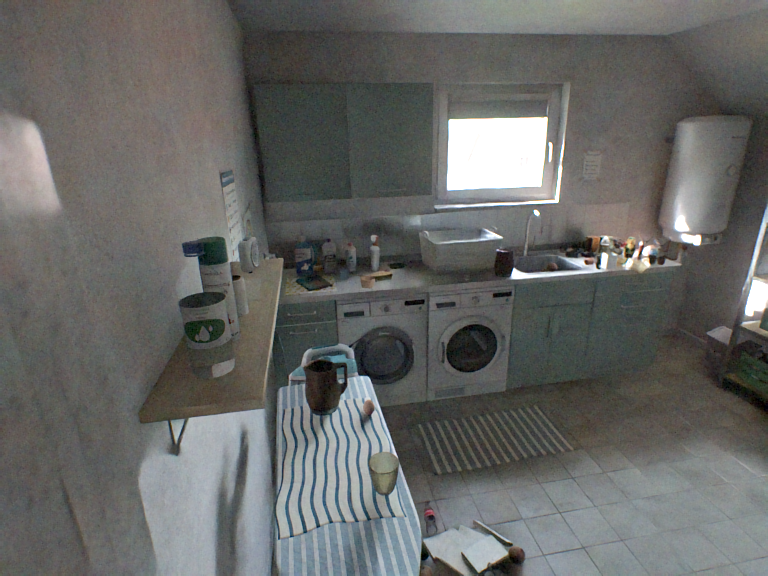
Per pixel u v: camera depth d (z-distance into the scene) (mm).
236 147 2014
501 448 2640
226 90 1865
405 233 3252
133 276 739
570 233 3499
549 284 2957
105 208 657
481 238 3270
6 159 218
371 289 2723
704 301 3714
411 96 2633
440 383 3068
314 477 1286
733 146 2981
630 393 3160
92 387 281
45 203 246
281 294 2676
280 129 2564
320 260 3196
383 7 2237
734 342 3059
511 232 3404
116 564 294
